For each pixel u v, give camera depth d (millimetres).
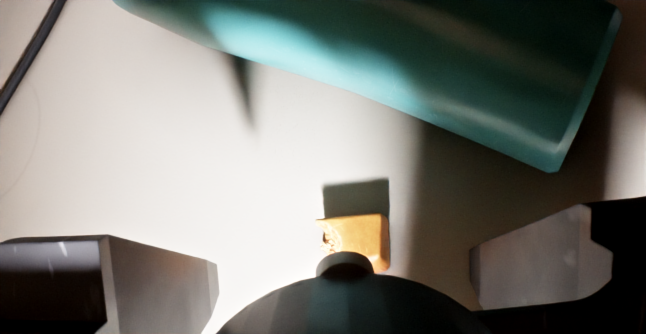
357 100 242
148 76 305
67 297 126
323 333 67
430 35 171
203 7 219
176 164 280
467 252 202
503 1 160
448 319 74
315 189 241
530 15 156
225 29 220
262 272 242
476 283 168
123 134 302
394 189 223
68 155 318
